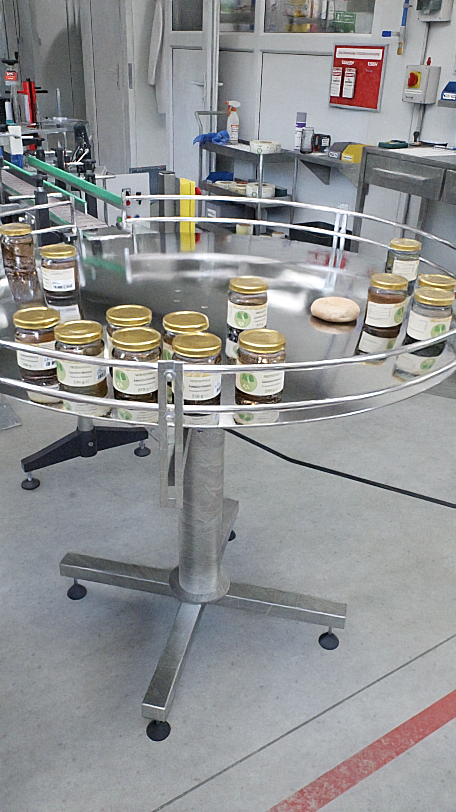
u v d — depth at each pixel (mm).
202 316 943
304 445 2438
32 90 4851
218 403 898
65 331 878
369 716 1451
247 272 1427
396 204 3582
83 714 1430
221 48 4594
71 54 10058
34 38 7579
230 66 4582
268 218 4617
